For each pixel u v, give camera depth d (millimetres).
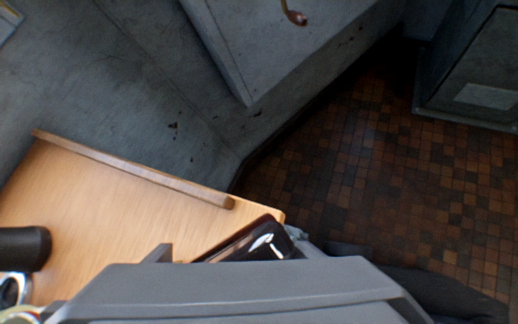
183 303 52
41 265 258
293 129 1220
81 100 396
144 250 241
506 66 743
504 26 628
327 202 1087
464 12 794
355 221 1031
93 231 263
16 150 332
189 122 690
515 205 906
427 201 993
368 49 1204
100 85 417
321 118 1245
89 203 279
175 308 51
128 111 493
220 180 1006
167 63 526
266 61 637
